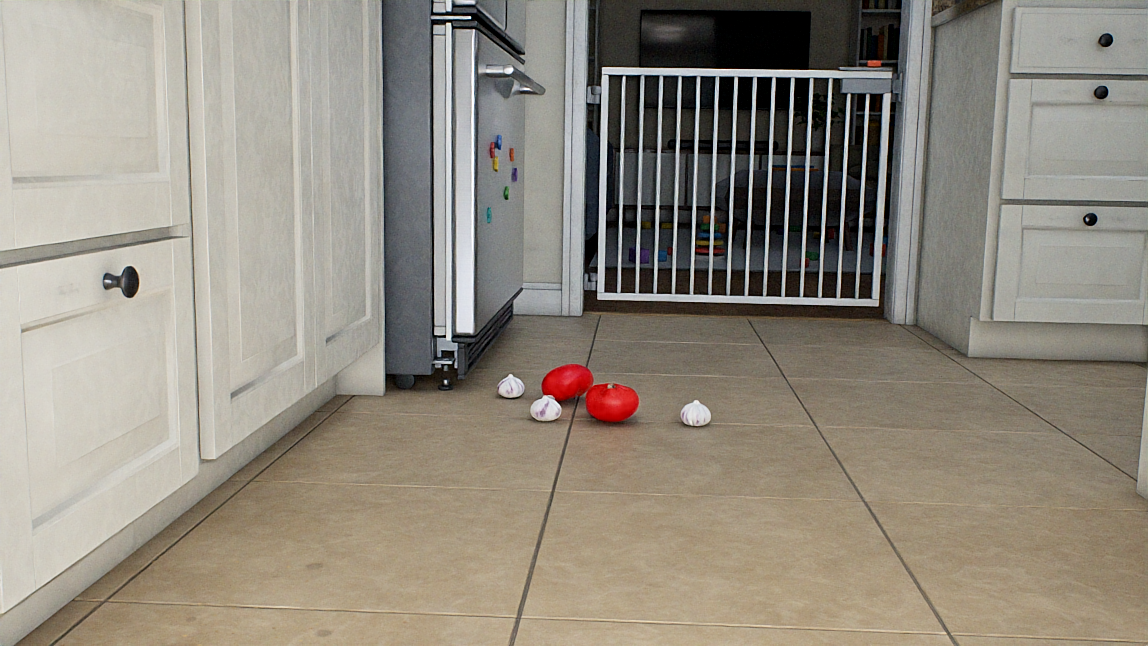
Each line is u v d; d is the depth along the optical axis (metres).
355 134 2.003
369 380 2.267
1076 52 2.623
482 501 1.591
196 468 1.314
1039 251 2.699
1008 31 2.645
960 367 2.698
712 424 2.076
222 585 1.268
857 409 2.223
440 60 2.220
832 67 8.213
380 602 1.228
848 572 1.343
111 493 1.102
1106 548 1.443
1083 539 1.476
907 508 1.594
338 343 1.922
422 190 2.249
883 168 3.384
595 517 1.530
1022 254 2.709
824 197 3.412
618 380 2.467
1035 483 1.730
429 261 2.270
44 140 0.967
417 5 2.195
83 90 1.029
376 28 2.161
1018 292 2.722
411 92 2.221
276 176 1.577
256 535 1.434
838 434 2.017
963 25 2.968
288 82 1.620
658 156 3.421
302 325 1.718
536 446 1.897
